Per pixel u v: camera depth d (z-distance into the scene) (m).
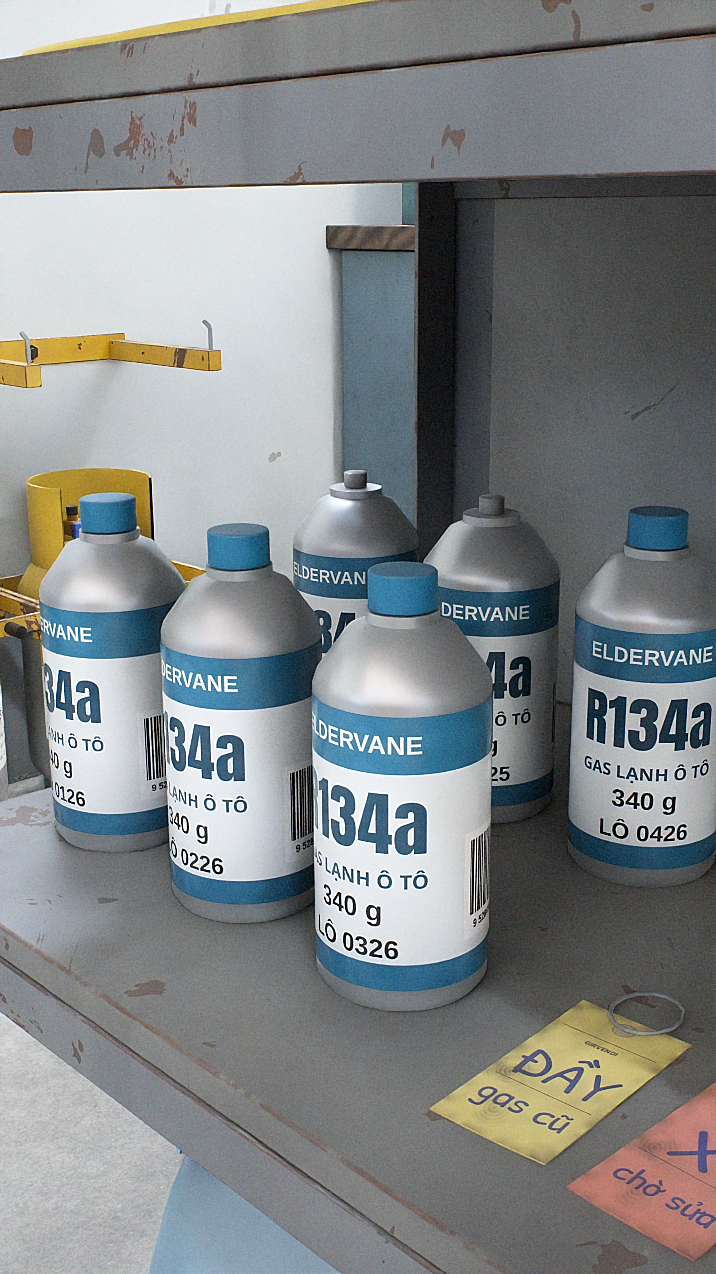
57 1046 0.583
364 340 2.561
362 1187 0.447
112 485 2.259
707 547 0.778
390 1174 0.445
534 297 0.832
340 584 0.738
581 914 0.609
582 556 0.843
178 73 0.409
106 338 2.305
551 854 0.666
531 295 0.833
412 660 0.505
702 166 0.291
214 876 0.597
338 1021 0.530
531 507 0.864
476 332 0.869
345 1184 0.454
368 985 0.533
